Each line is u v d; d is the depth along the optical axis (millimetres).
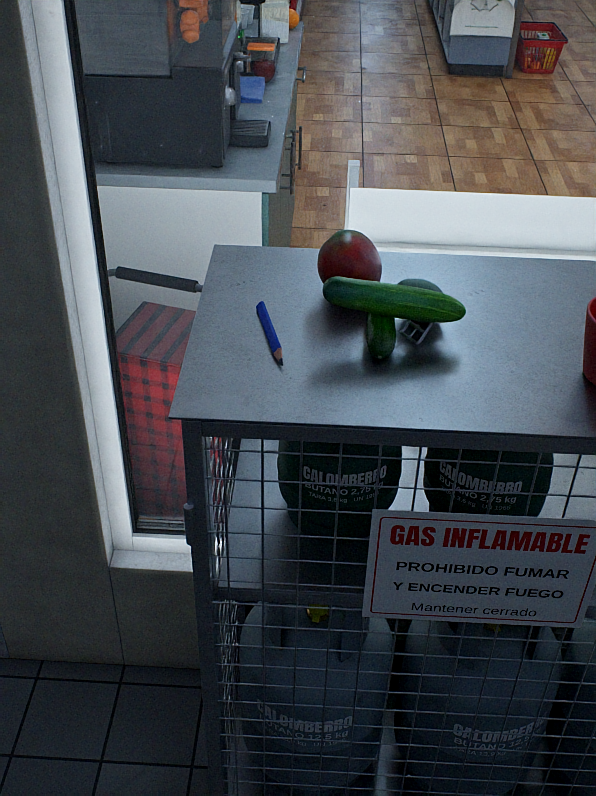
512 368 1186
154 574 1942
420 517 1177
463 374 1173
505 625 1654
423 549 1214
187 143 2284
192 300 2522
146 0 2077
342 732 1661
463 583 1251
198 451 1129
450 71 5801
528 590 1254
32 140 1355
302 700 1601
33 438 1721
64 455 1744
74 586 1980
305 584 1287
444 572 1239
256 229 2378
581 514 1514
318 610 1638
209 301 1305
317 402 1119
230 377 1157
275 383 1148
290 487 1403
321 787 1765
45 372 1623
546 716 1679
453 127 5038
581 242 1660
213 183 2299
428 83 5643
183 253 2432
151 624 2048
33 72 1309
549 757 1924
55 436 1715
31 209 1426
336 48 6202
